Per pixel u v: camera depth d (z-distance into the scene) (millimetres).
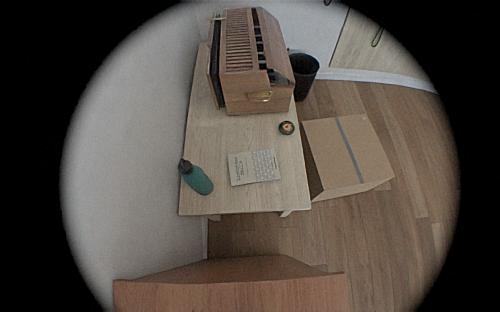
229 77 638
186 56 889
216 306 325
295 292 335
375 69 1443
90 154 321
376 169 961
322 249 1113
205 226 1106
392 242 1124
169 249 651
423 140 1395
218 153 787
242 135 817
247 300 330
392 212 1190
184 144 802
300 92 1370
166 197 660
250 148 796
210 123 838
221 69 633
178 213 701
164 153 659
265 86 695
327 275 346
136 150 486
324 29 1142
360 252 1106
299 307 326
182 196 723
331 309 324
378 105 1501
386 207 1202
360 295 1021
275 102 787
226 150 792
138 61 472
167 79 679
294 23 1106
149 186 549
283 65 687
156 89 595
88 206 311
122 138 425
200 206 710
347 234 1144
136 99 481
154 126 588
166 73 668
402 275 1052
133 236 451
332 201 1214
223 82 657
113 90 380
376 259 1090
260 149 795
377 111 1477
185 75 883
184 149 792
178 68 788
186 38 873
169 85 700
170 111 715
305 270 473
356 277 1057
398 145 1369
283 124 797
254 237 1133
